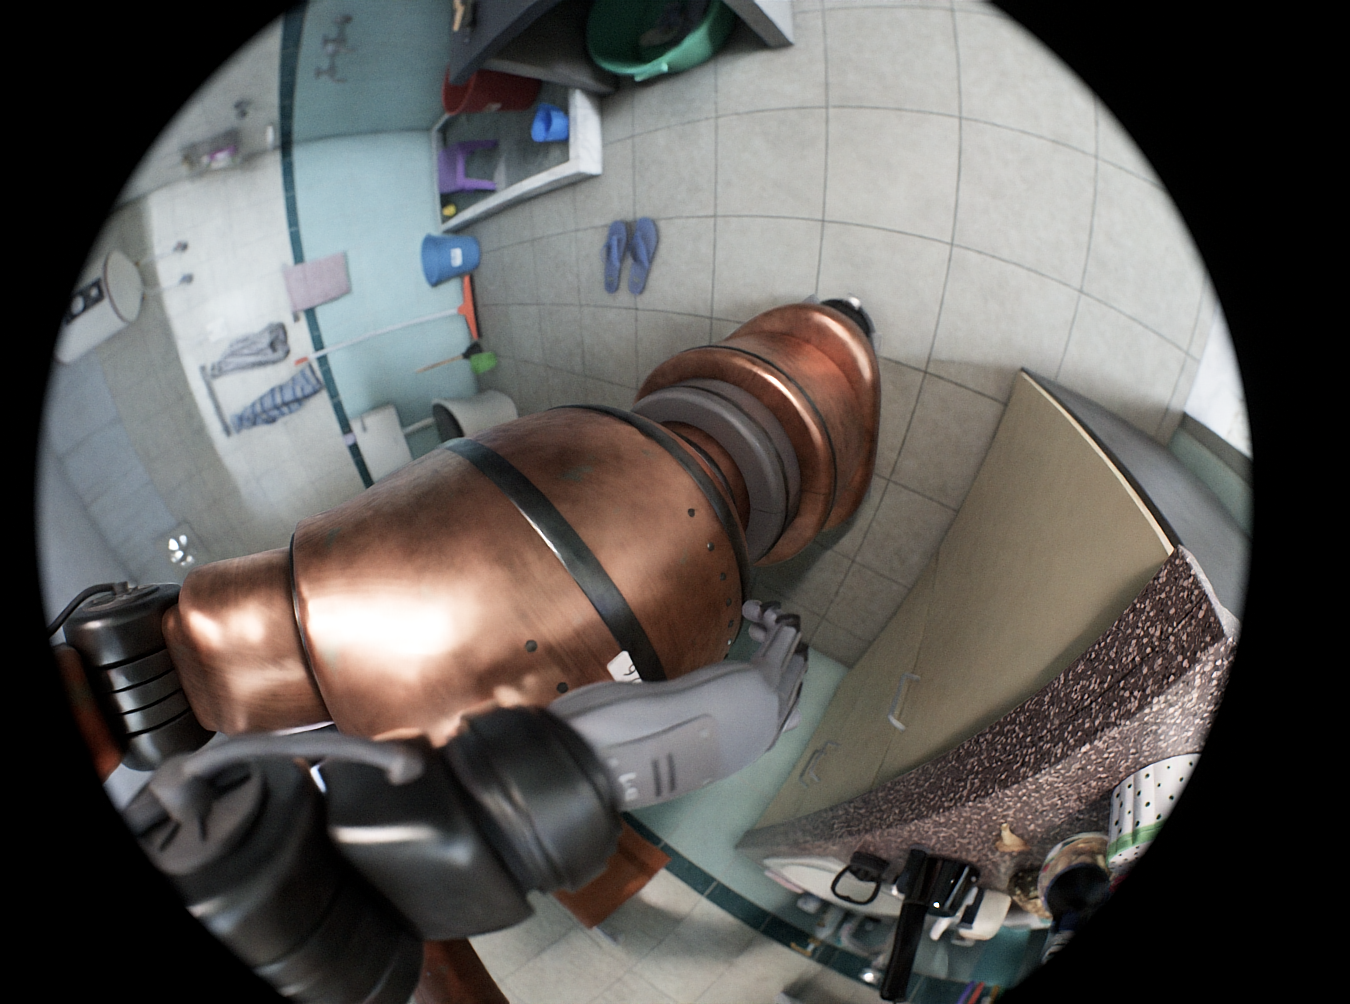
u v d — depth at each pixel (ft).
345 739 0.184
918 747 0.999
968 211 1.291
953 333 1.815
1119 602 0.333
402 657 0.510
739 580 1.039
